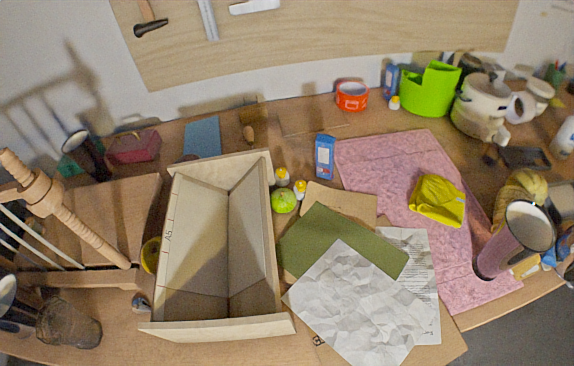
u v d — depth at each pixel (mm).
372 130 658
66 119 731
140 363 345
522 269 325
